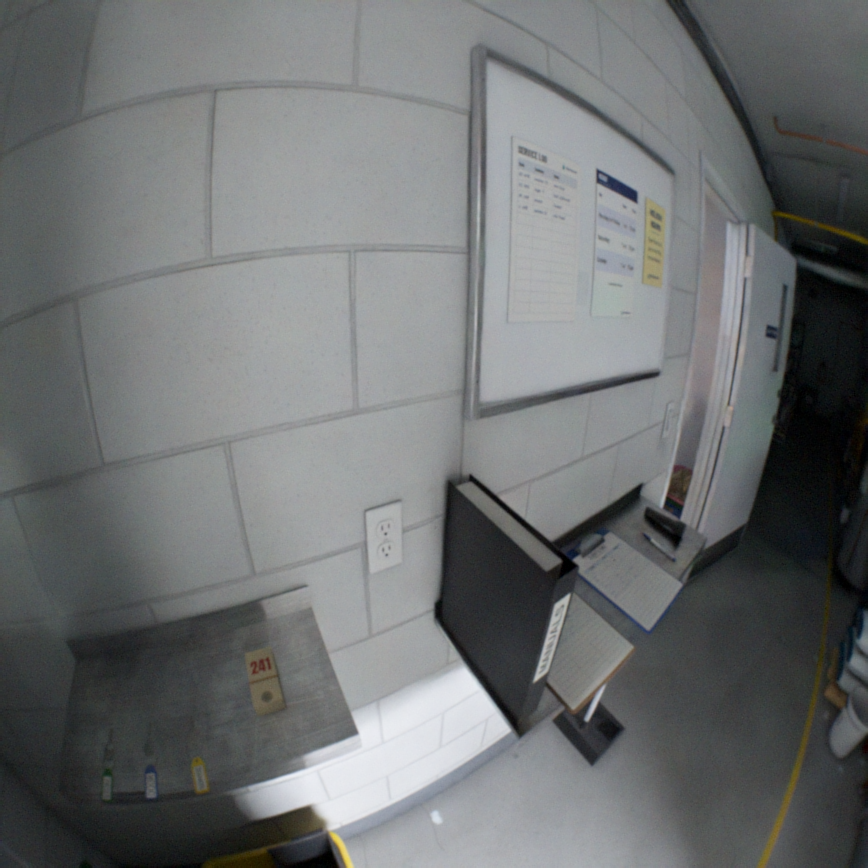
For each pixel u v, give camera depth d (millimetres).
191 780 301
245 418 468
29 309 255
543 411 766
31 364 274
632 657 1663
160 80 270
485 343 620
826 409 4901
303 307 468
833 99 533
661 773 1064
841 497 2566
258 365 458
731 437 1712
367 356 536
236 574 518
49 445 312
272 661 470
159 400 397
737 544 2229
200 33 271
